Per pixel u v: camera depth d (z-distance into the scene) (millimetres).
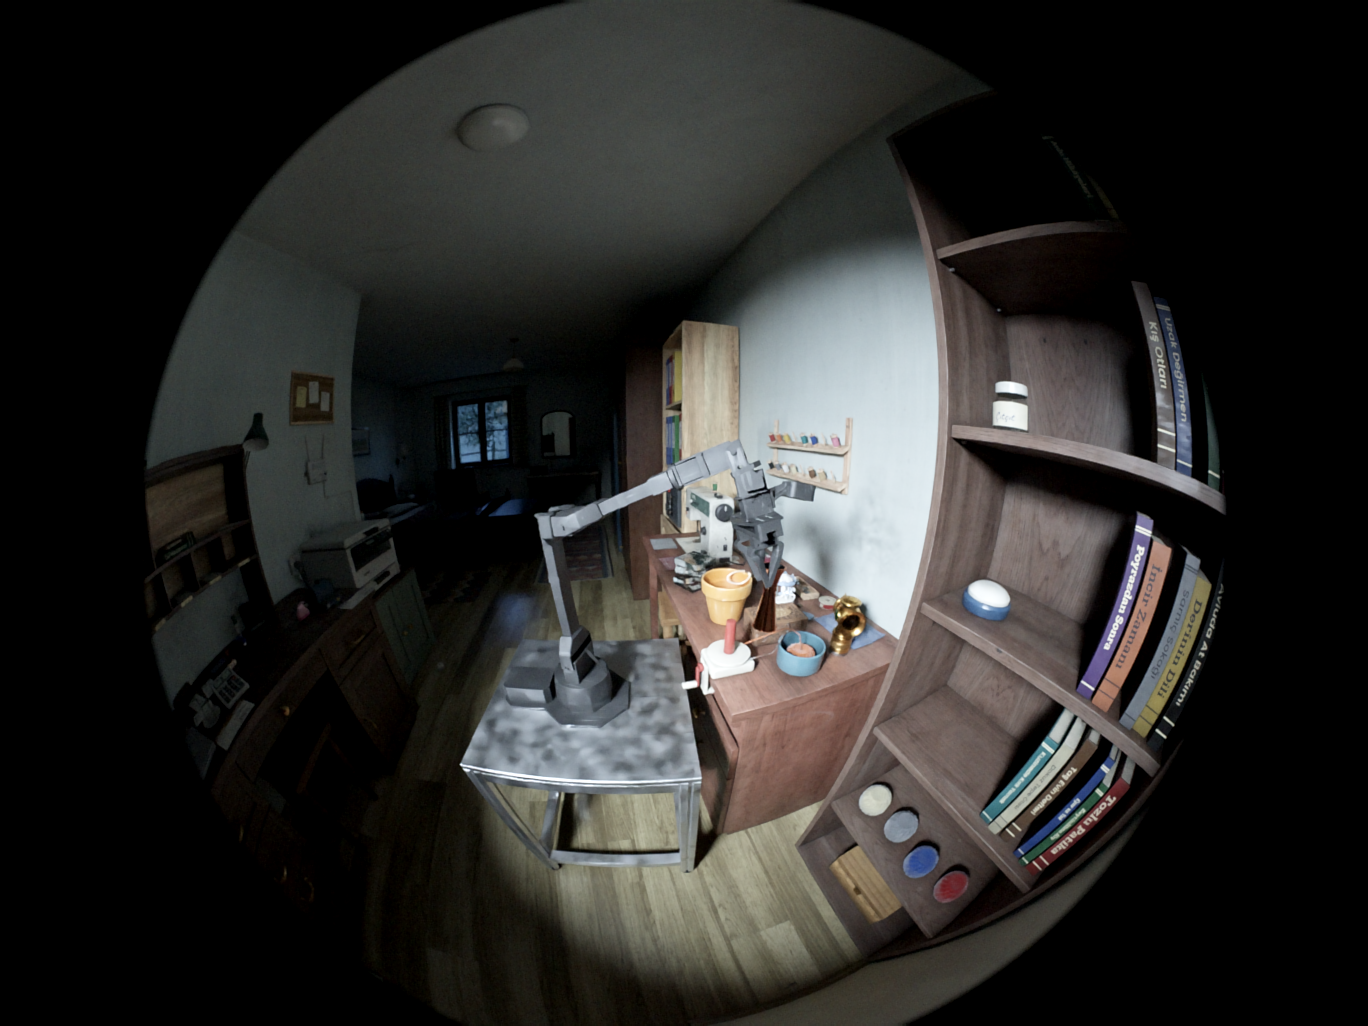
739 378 1700
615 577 3024
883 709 506
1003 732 387
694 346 1571
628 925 479
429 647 1638
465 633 1977
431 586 2614
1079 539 286
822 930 402
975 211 269
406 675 1304
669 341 1858
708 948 400
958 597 438
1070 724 179
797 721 671
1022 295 251
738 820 786
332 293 785
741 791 719
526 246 1274
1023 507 411
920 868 314
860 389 874
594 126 495
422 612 1631
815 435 1135
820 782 836
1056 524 337
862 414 886
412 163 344
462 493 3581
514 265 1454
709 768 834
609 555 3566
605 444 5223
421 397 4140
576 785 481
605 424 5131
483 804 837
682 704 690
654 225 1241
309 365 815
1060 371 269
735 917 509
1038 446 229
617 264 1662
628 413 2196
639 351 2089
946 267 291
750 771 693
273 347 493
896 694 503
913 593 445
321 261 528
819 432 1110
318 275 596
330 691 637
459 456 4714
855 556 981
